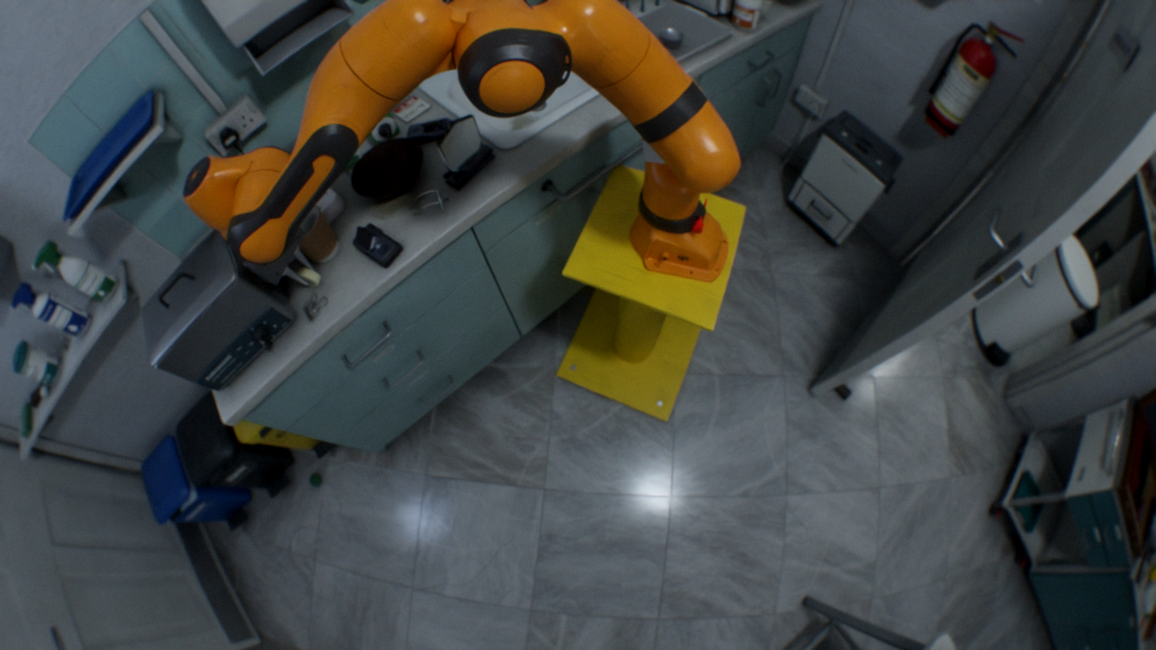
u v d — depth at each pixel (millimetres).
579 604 1277
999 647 646
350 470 1596
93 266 721
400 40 361
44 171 529
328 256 857
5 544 532
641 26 406
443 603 1350
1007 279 441
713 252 790
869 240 1537
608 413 1510
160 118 579
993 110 650
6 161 425
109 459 1207
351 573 1438
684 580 1241
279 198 451
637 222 846
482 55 356
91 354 929
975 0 462
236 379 808
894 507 1133
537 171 871
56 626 541
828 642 1010
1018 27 374
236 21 560
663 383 1498
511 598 1324
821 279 1525
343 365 973
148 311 655
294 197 458
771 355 1464
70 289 760
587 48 401
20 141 433
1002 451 1027
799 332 1471
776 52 1137
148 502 1358
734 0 897
